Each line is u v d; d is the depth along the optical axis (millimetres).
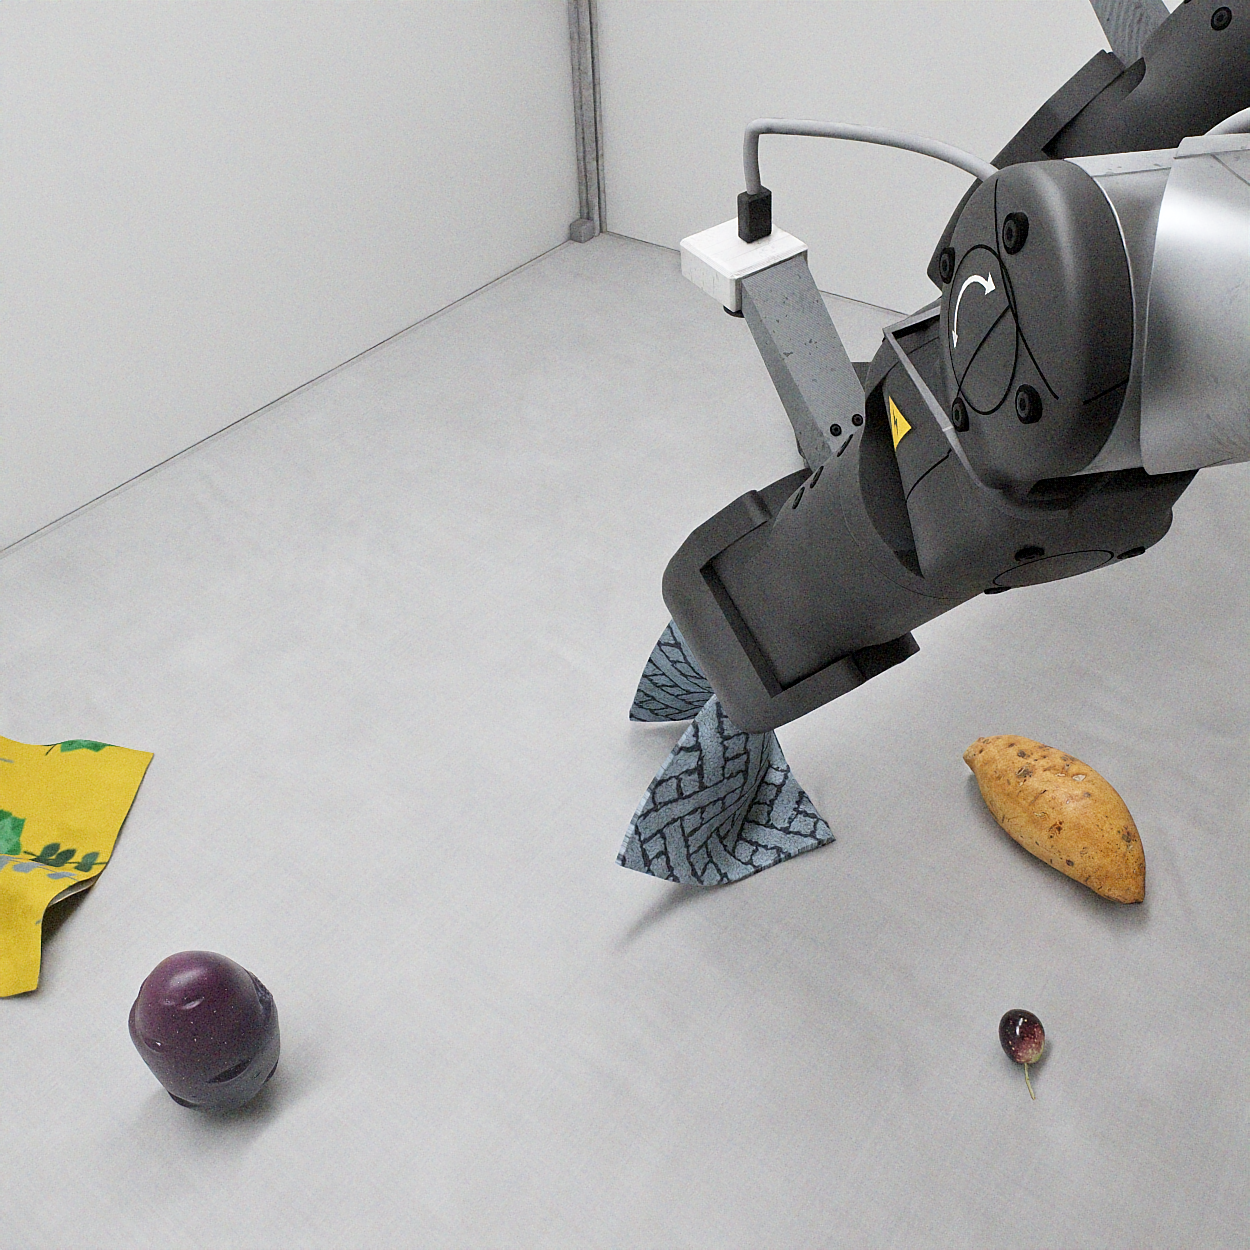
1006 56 911
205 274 901
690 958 580
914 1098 523
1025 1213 485
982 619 764
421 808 658
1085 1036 543
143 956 590
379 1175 504
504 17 1046
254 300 946
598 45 1129
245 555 839
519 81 1091
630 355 1044
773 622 435
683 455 920
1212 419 208
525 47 1081
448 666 745
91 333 844
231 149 878
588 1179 500
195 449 948
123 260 842
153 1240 487
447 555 832
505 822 648
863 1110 520
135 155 820
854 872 616
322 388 1016
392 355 1057
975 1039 543
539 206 1179
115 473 903
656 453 923
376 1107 527
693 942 587
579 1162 506
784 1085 529
